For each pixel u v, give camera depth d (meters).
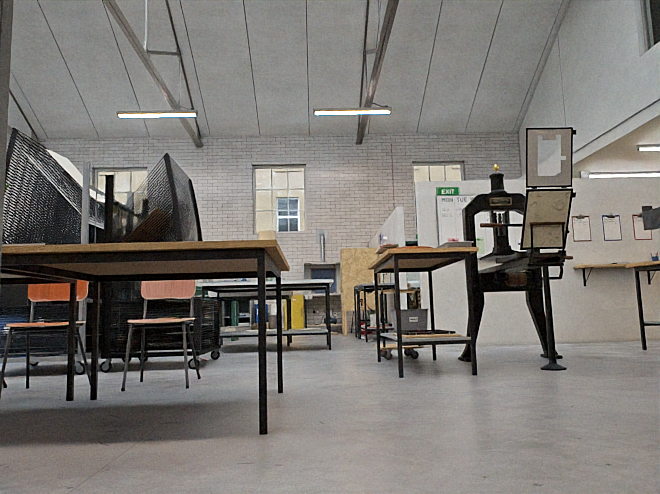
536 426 2.031
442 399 2.715
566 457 1.600
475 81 12.024
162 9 10.327
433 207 6.836
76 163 12.800
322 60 11.407
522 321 6.694
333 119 12.737
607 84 9.319
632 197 6.951
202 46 11.011
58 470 1.624
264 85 11.861
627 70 8.727
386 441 1.866
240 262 2.648
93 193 5.684
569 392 2.816
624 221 6.906
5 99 0.467
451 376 3.652
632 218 6.915
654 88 7.364
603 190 6.948
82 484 1.477
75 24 10.498
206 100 12.124
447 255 3.770
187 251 2.110
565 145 3.877
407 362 4.760
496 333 6.663
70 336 3.091
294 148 13.046
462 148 13.205
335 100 12.283
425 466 1.551
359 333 9.297
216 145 12.983
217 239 12.695
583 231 6.865
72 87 11.683
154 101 12.083
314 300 12.599
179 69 11.011
